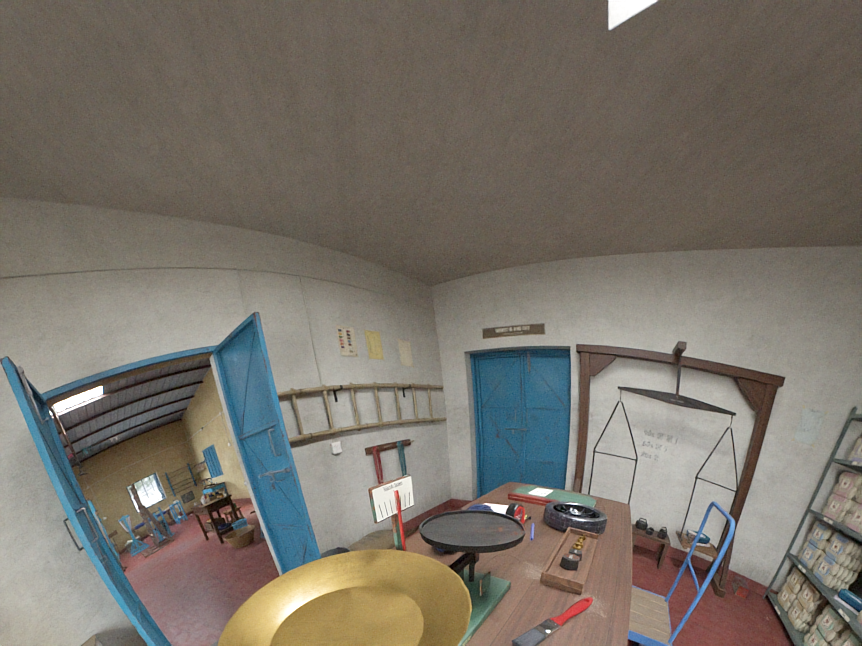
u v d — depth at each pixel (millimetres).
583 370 1618
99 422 3735
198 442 6991
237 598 2623
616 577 531
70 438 3400
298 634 304
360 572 364
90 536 884
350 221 703
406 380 2255
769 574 1444
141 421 5217
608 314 1155
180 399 5301
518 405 2500
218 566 3453
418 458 2881
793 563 1183
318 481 2089
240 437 1428
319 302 1251
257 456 1492
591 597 478
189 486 8228
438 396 2689
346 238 875
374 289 1439
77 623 1087
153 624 1469
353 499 2443
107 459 5505
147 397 4098
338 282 1211
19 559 706
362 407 2061
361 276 1285
